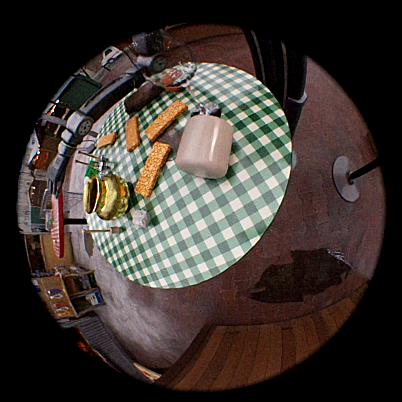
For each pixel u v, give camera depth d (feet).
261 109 0.724
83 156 8.727
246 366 1.607
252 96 0.745
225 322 3.954
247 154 0.754
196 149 0.578
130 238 1.039
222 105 0.822
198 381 1.213
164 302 4.889
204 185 0.837
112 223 1.141
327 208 3.087
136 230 1.016
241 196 0.757
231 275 4.057
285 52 0.428
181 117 0.935
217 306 4.123
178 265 0.870
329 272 2.837
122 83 0.756
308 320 2.515
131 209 1.047
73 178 9.379
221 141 0.594
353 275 2.266
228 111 0.805
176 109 0.900
